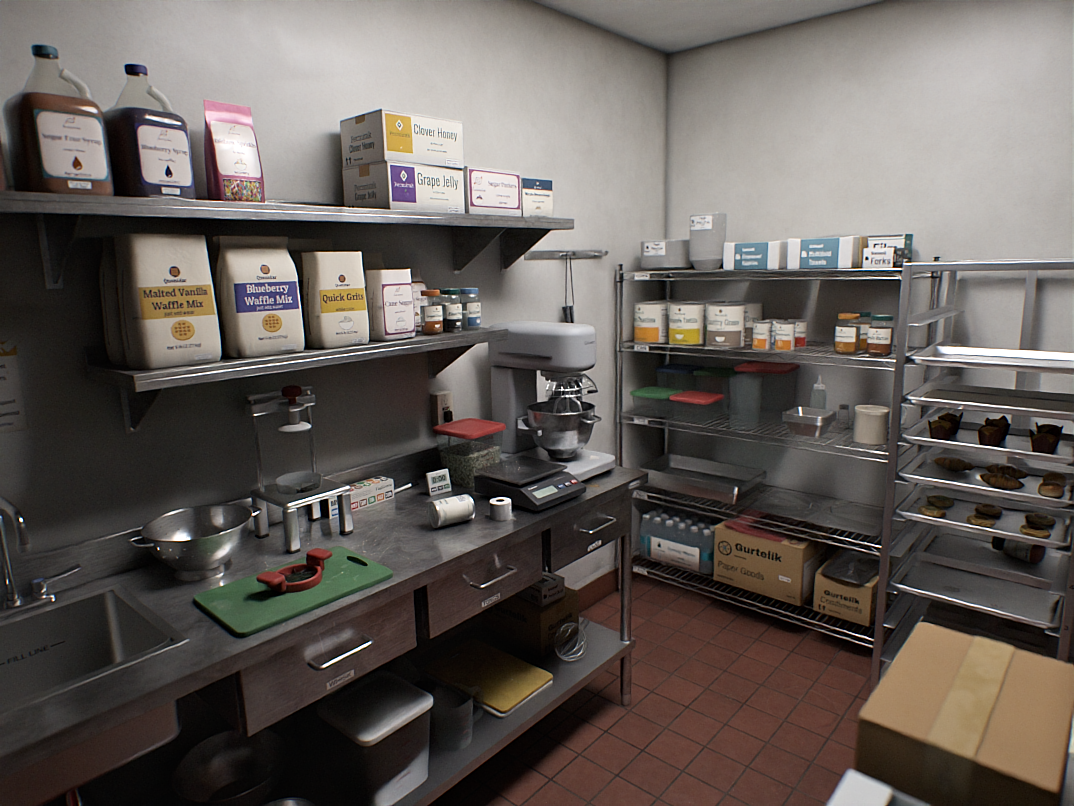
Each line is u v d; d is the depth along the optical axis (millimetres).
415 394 2402
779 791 2157
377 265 2104
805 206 3028
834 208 2950
